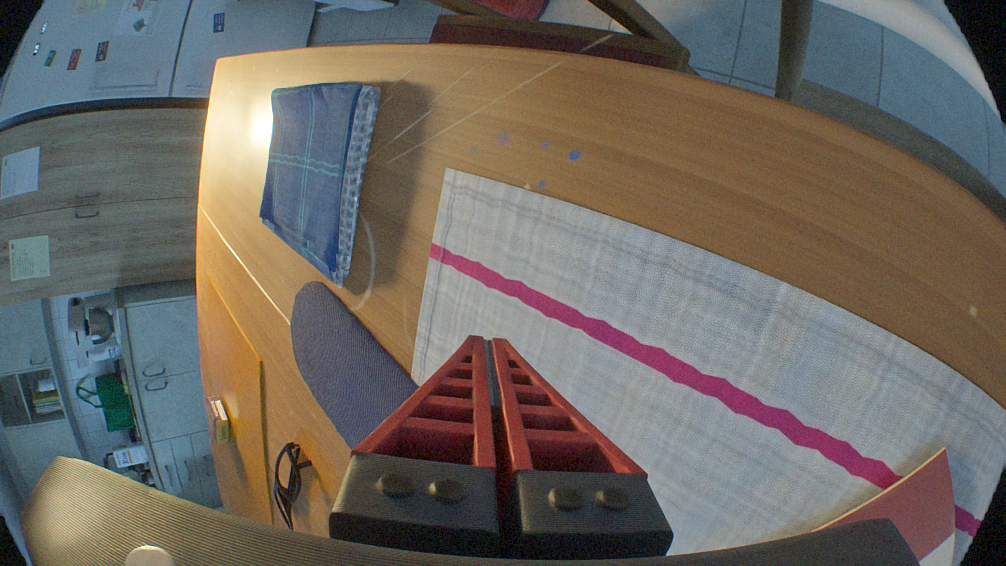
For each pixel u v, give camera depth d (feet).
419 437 0.219
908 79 1.560
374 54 0.800
